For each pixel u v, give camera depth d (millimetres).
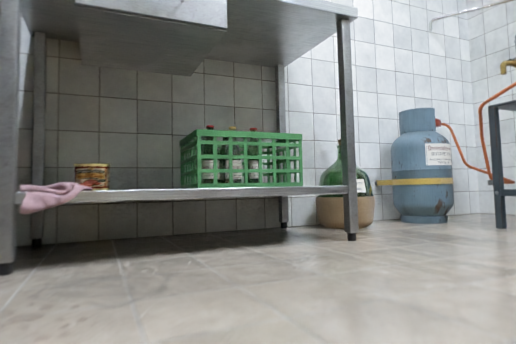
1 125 893
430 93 2349
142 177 1586
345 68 1337
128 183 1561
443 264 884
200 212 1679
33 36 1455
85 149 1502
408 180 1872
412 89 2286
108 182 1126
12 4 921
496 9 2366
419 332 476
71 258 1094
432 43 2390
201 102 1718
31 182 1363
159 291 704
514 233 1410
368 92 2138
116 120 1559
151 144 1611
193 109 1700
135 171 1576
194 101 1705
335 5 1313
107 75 1557
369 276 782
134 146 1581
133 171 1572
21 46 1435
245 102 1811
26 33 1446
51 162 1449
